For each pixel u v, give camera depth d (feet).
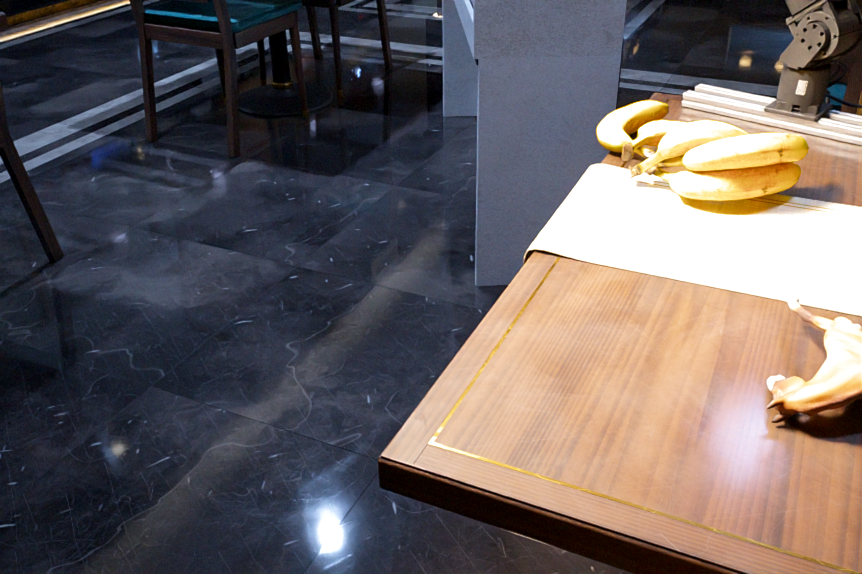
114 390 6.182
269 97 11.612
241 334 6.795
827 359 2.094
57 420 5.896
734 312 2.486
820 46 3.508
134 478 5.392
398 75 12.785
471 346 2.352
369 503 5.181
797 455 1.958
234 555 4.843
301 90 10.971
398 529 4.998
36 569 4.773
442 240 8.152
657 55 13.555
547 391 2.174
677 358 2.292
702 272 2.681
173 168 9.768
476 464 1.944
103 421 5.881
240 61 13.534
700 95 3.993
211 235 8.299
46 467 5.489
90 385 6.237
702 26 15.117
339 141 10.447
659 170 3.208
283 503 5.190
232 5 9.983
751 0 16.850
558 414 2.094
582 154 6.820
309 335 6.771
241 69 13.151
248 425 5.826
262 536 4.963
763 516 1.797
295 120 11.121
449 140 10.433
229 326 6.897
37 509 5.170
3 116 7.041
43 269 7.751
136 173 9.654
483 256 7.252
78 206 8.910
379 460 1.974
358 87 12.301
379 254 7.924
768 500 1.837
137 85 12.506
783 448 1.979
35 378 6.319
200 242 8.174
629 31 14.874
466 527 5.005
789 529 1.765
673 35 14.606
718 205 3.105
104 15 16.379
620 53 6.412
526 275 2.687
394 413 5.920
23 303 7.243
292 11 10.357
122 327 6.903
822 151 3.551
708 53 13.620
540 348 2.339
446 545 4.889
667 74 12.673
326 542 4.918
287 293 7.335
